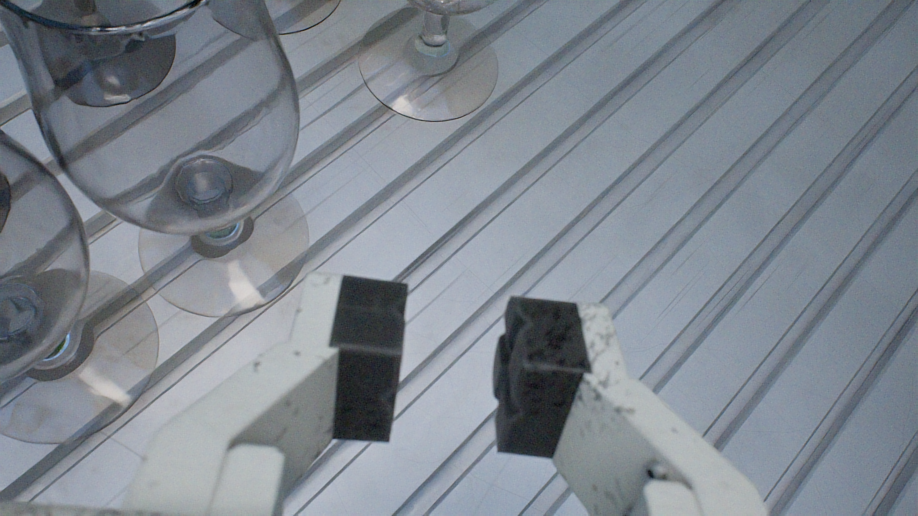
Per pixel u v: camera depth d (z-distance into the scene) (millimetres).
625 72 403
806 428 338
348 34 384
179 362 316
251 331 316
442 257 357
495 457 312
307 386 86
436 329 330
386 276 336
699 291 357
